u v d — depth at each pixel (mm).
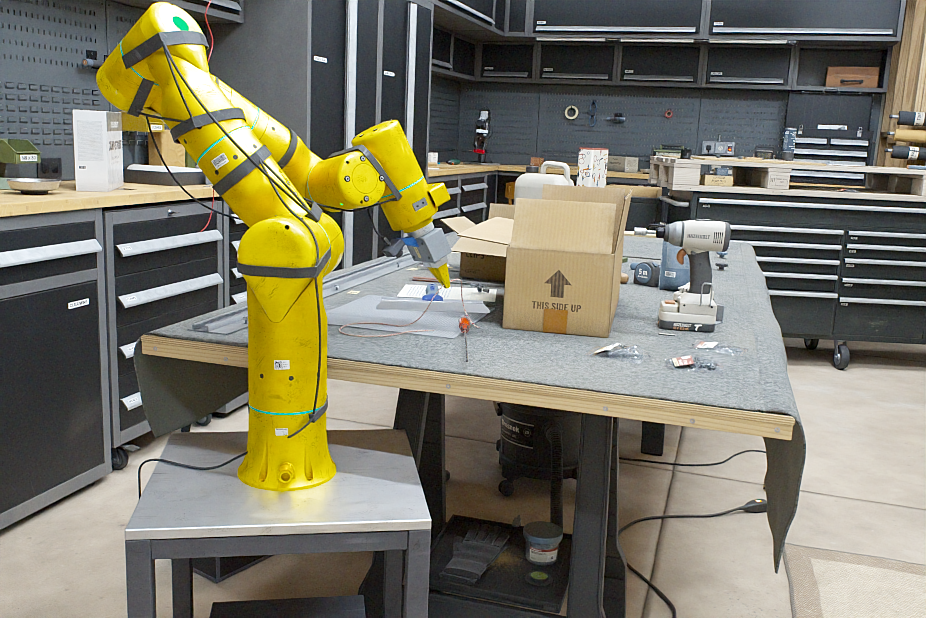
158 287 2977
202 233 3182
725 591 2330
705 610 2230
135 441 3214
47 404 2544
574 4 6594
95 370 2725
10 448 2426
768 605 2269
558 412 2794
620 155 7194
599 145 7232
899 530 2759
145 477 2895
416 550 1268
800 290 5116
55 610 2093
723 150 6891
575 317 1733
